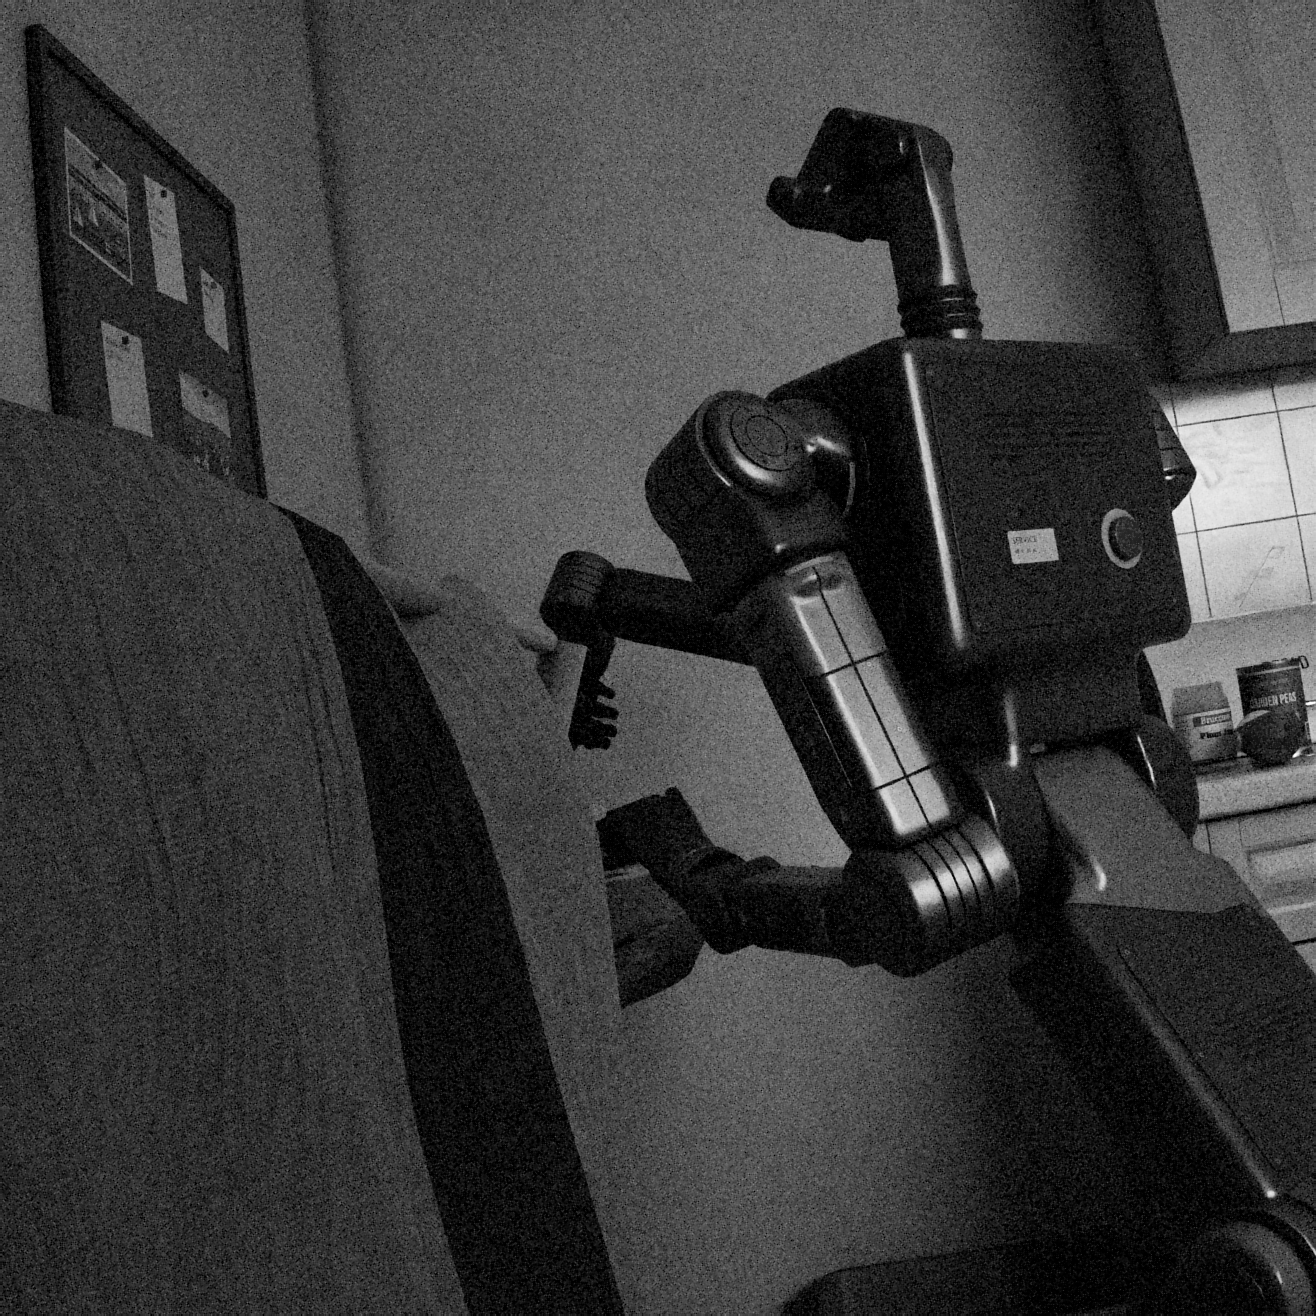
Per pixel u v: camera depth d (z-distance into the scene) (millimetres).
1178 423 2351
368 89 2470
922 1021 2348
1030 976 1193
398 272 2452
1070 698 1268
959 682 1248
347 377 2428
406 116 2463
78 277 1404
